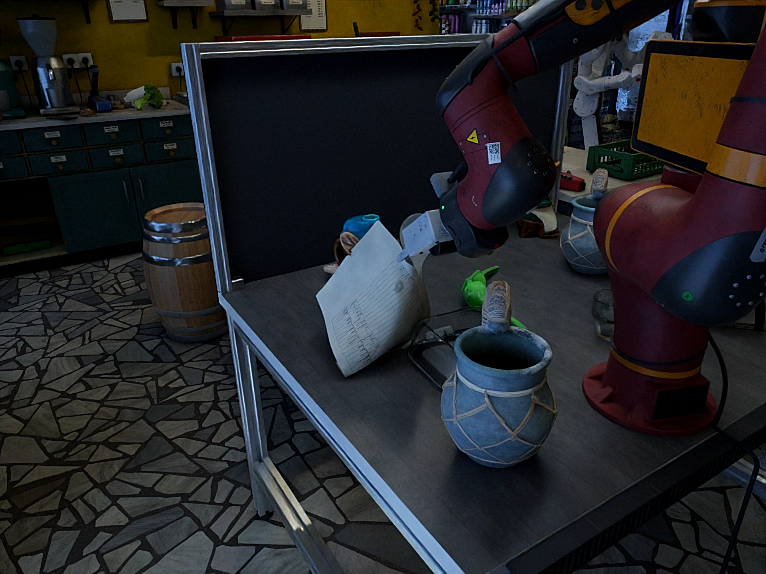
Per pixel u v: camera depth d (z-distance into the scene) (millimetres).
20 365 2479
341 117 1424
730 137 600
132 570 1533
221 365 2452
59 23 3501
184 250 2420
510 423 763
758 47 577
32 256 3361
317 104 1379
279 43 1253
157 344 2622
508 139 698
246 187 1358
